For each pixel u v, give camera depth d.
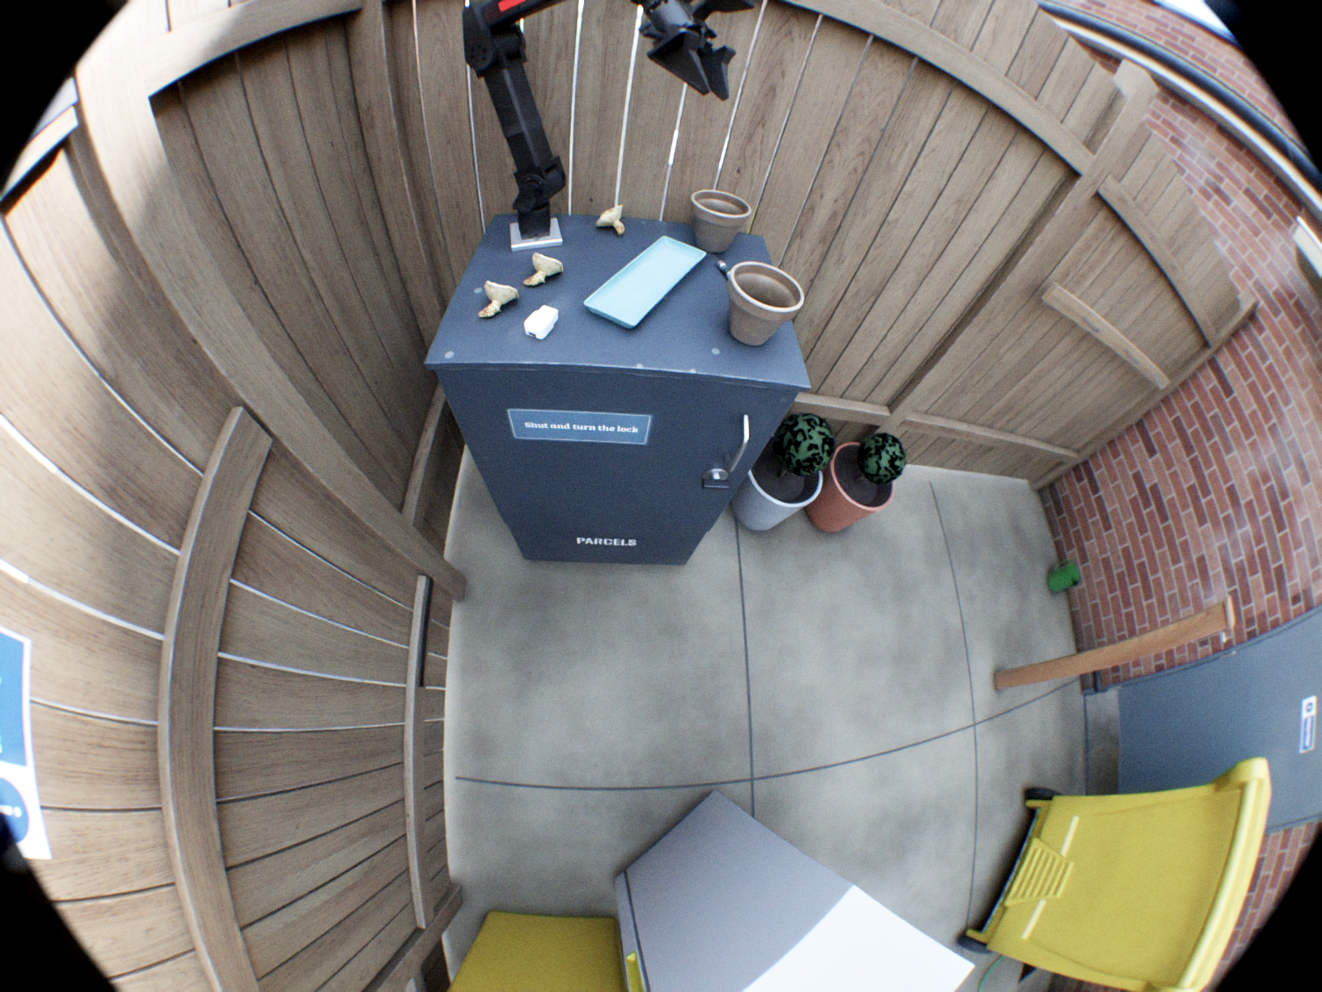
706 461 0.812
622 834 1.085
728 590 1.491
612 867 1.028
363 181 0.552
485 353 0.544
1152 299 0.691
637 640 1.371
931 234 0.782
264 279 0.385
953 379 1.271
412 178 0.628
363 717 0.652
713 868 0.739
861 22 0.345
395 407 0.927
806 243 0.862
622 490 0.915
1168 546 1.065
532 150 0.503
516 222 0.701
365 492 0.692
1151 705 0.982
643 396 0.632
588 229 0.712
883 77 0.460
